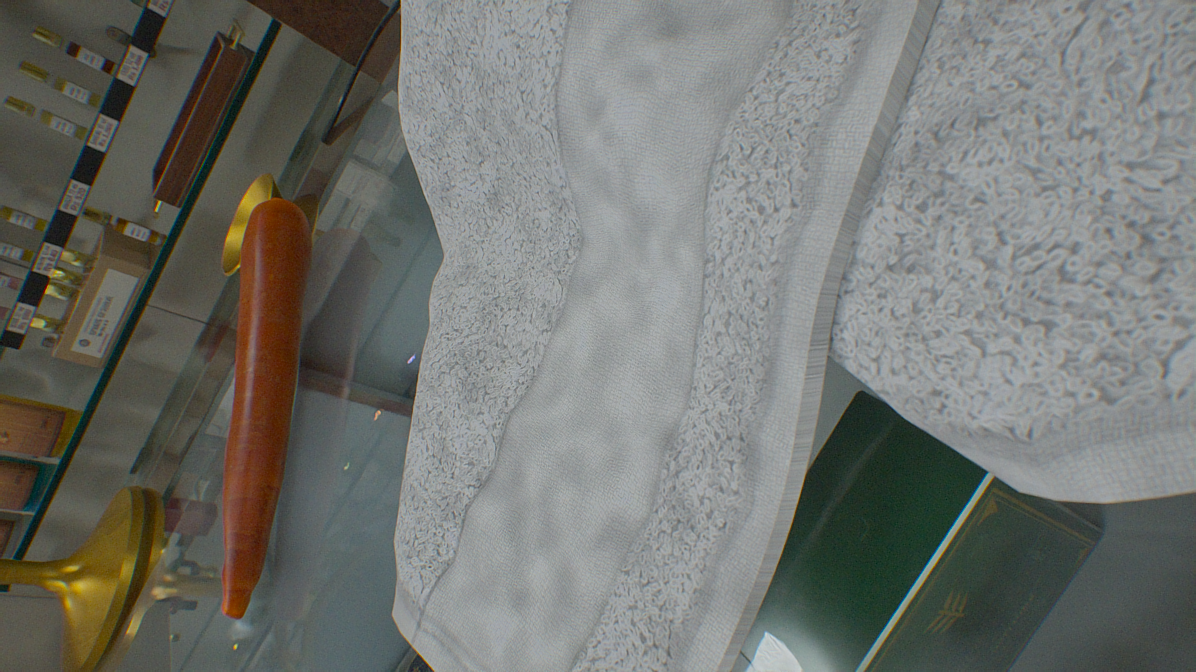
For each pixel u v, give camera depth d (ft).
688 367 0.400
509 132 0.521
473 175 0.586
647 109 0.399
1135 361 0.228
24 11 3.217
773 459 0.343
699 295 0.390
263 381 0.847
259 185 1.224
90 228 3.773
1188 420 0.214
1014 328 0.258
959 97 0.283
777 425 0.340
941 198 0.281
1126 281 0.234
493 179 0.571
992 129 0.268
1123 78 0.240
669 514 0.398
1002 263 0.263
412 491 0.548
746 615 0.349
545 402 0.489
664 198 0.394
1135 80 0.238
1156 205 0.231
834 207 0.308
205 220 4.020
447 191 0.615
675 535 0.391
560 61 0.444
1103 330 0.237
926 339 0.284
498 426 0.512
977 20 0.287
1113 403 0.231
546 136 0.475
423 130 0.600
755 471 0.353
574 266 0.504
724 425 0.374
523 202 0.552
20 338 3.516
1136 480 0.224
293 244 0.951
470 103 0.547
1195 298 0.219
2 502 3.546
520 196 0.552
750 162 0.347
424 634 0.509
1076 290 0.245
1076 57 0.250
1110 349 0.234
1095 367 0.236
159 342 4.243
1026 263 0.257
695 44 0.393
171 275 4.084
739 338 0.363
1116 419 0.229
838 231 0.305
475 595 0.491
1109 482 0.232
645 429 0.423
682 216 0.384
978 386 0.268
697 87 0.383
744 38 0.382
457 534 0.511
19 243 3.658
